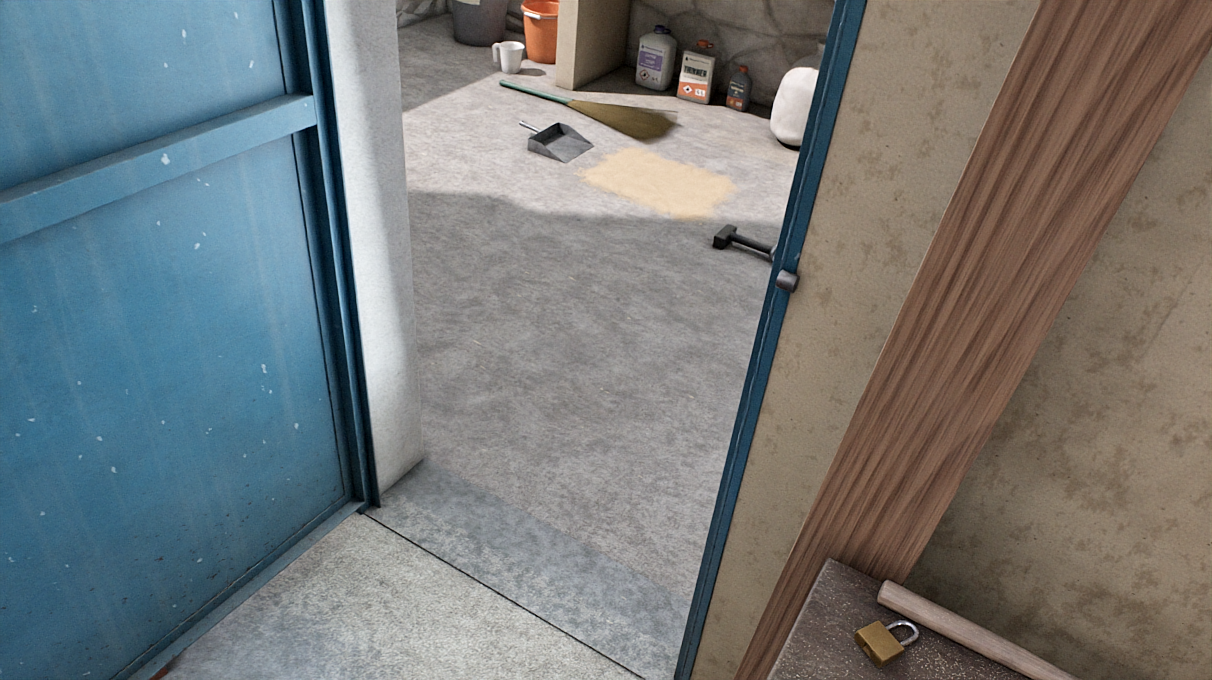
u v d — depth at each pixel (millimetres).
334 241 1621
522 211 3303
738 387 2571
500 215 3264
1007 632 1227
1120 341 946
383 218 1727
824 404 1196
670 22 4433
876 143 978
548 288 2901
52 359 1221
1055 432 1038
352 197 1626
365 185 1644
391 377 1963
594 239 3183
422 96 4099
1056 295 782
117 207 1214
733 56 4347
